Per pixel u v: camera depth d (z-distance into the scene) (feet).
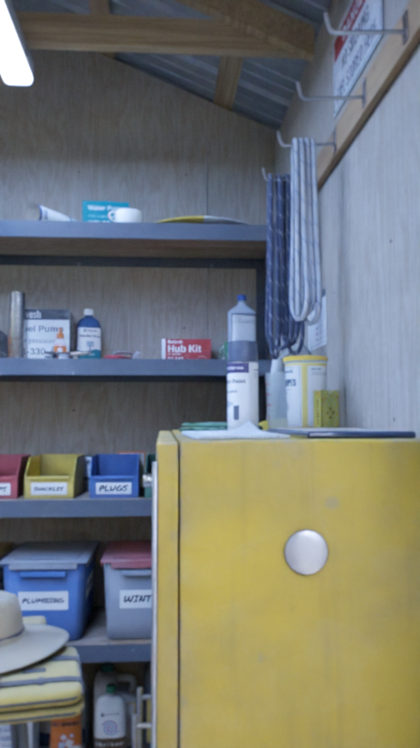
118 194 8.067
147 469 7.048
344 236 5.064
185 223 6.764
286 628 3.058
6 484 6.584
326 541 3.098
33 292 7.912
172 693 3.008
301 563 3.057
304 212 4.941
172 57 7.747
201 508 3.068
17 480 6.609
